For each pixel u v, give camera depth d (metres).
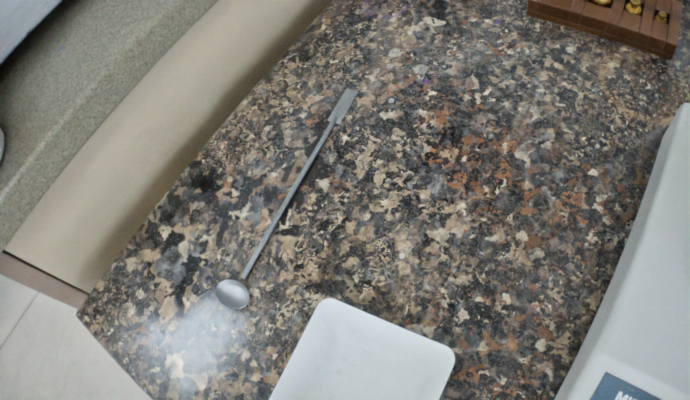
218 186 0.353
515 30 0.369
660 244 0.208
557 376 0.239
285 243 0.317
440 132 0.335
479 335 0.261
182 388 0.281
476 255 0.285
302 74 0.392
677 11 0.324
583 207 0.284
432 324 0.270
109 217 0.366
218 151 0.370
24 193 0.279
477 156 0.319
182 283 0.319
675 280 0.198
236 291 0.306
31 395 1.140
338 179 0.334
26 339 1.238
